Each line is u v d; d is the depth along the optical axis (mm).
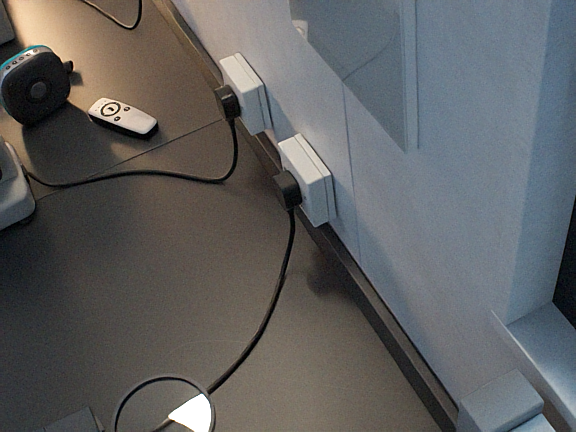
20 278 1200
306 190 1007
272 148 1226
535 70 474
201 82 1440
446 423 931
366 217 947
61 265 1207
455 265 746
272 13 945
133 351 1093
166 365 1073
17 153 1382
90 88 1471
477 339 773
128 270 1185
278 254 1171
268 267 1158
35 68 1355
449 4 546
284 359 1058
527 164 533
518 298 660
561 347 666
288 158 1025
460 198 671
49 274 1198
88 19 1618
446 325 842
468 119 595
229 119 1178
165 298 1145
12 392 1071
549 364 658
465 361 833
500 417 623
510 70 509
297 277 1141
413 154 727
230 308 1121
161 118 1391
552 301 694
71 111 1435
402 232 849
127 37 1558
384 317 1011
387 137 770
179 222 1233
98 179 1313
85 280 1183
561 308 683
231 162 1302
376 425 982
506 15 485
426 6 579
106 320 1132
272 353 1066
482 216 645
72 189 1308
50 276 1196
